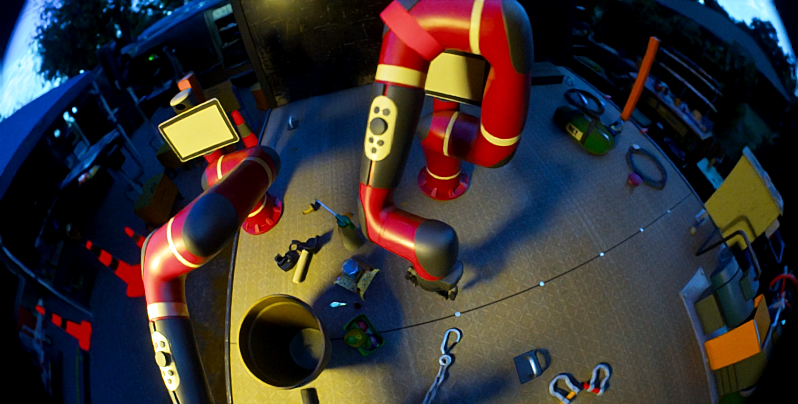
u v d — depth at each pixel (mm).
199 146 649
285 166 1185
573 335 572
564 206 891
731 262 312
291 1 1130
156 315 264
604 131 1031
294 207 1010
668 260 628
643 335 486
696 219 696
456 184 968
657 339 452
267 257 859
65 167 2184
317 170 1143
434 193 972
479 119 661
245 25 1138
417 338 650
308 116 1466
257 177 537
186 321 306
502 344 604
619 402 366
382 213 473
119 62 1514
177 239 303
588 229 807
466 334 641
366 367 599
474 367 571
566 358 529
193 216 326
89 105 1870
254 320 542
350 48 1444
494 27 294
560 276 712
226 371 550
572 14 1406
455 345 623
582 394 435
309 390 530
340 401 527
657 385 338
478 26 301
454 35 331
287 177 1132
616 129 1095
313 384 561
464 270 779
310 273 812
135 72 1834
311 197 1039
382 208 475
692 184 1558
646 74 963
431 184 978
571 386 452
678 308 486
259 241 908
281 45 1313
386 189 463
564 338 573
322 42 1371
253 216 892
